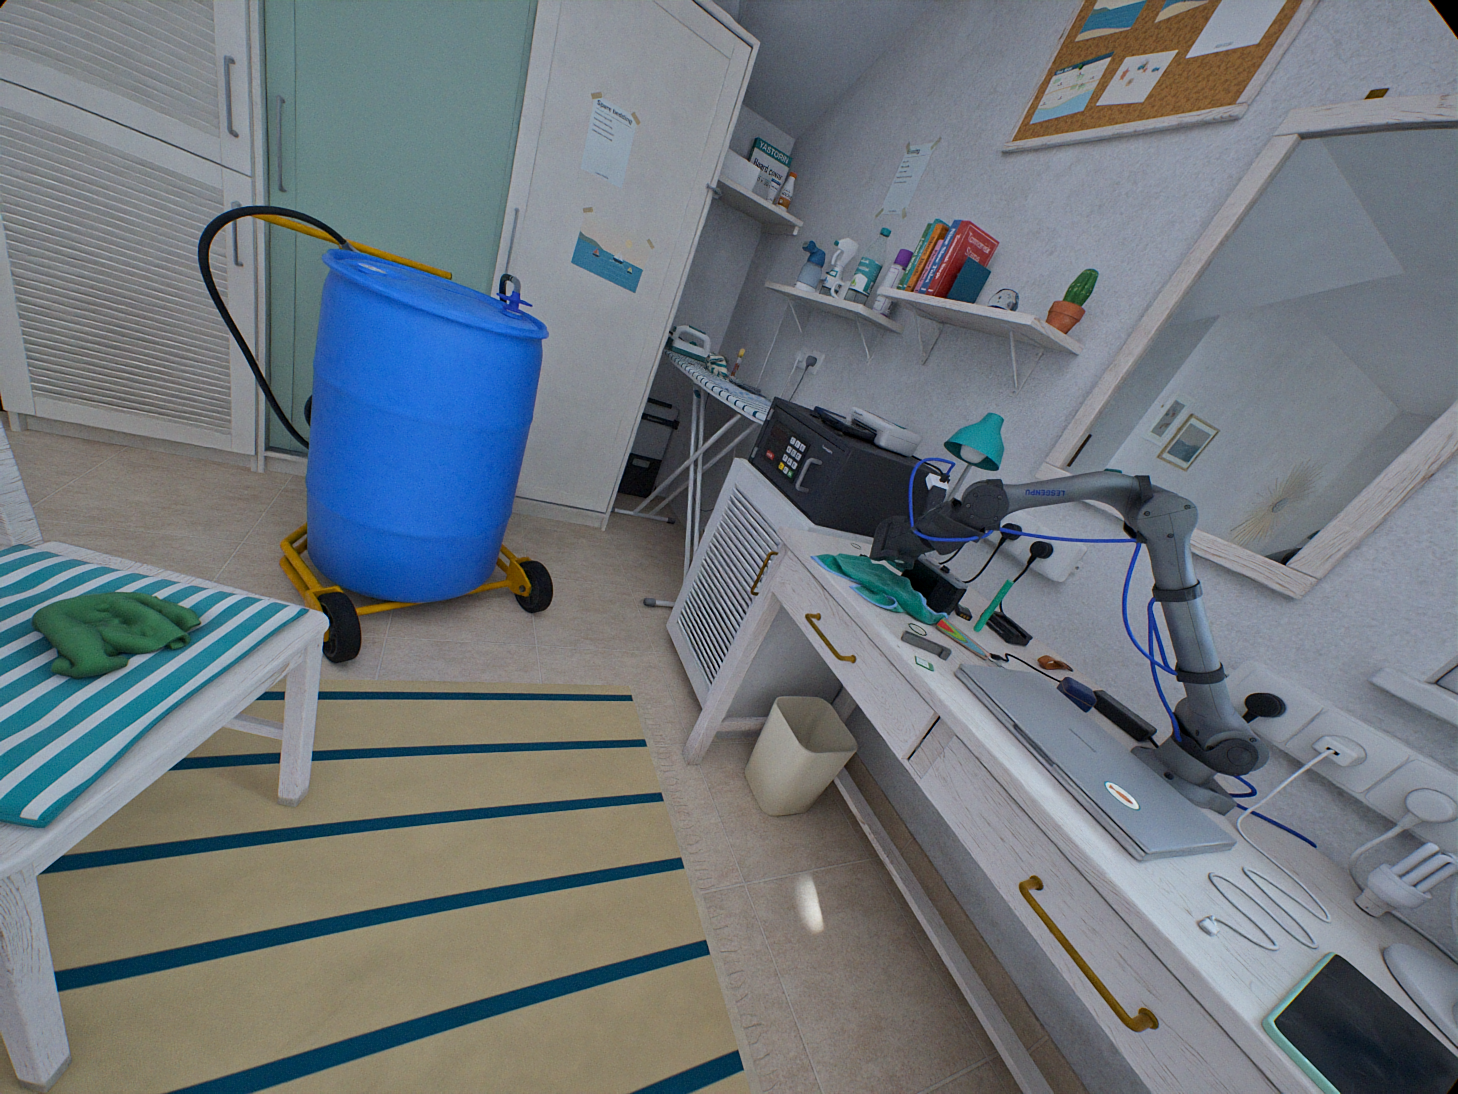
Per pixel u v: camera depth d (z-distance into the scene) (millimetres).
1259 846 762
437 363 1199
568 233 1891
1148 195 1153
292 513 1792
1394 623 793
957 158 1629
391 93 1592
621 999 947
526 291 1938
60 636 627
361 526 1337
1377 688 797
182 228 1544
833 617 1024
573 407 2218
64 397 1646
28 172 1416
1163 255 1110
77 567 756
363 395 1204
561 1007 907
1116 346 1157
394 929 916
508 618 1735
